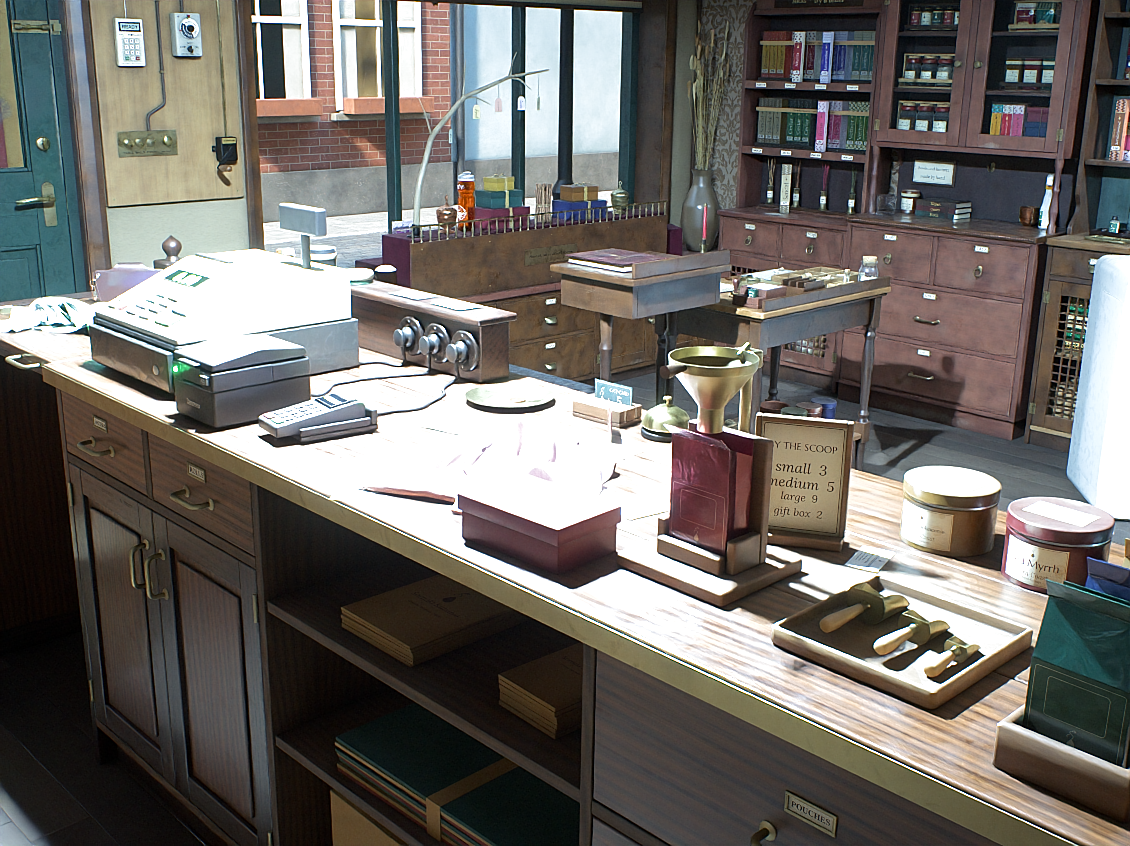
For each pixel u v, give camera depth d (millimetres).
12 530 3164
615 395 2147
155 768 2499
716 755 1318
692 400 5713
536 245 5402
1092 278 4801
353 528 1724
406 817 1867
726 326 4040
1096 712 1049
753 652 1314
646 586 1474
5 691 3042
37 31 4213
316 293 2378
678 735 1355
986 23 5033
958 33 5128
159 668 2384
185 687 2337
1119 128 4839
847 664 1261
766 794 1275
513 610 1926
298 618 1954
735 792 1308
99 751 2723
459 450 1832
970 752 1129
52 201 4320
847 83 5737
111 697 2611
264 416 2012
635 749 1412
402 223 5240
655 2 6294
